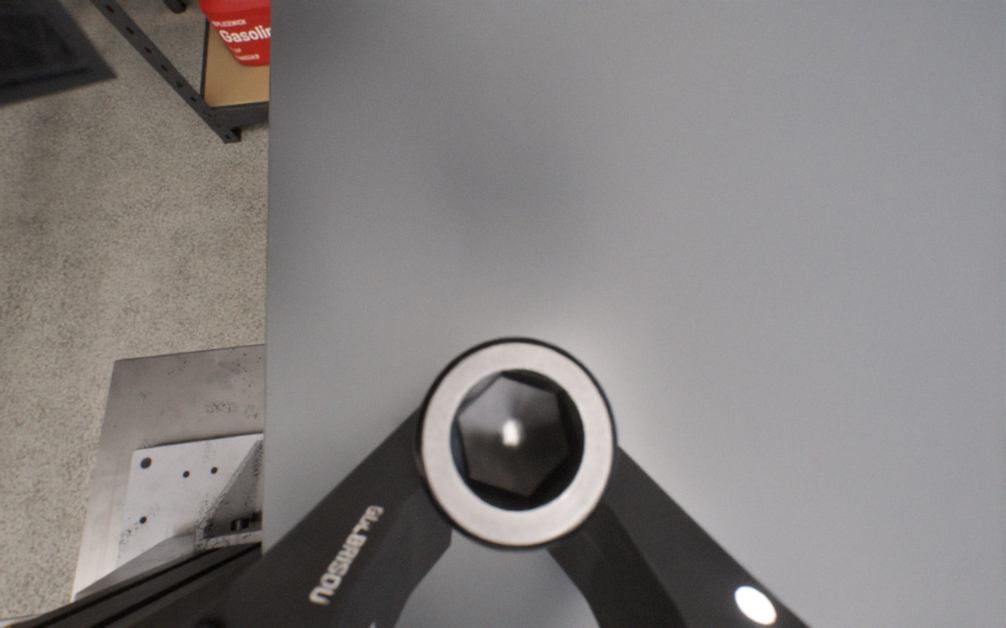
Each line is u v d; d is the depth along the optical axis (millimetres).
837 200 140
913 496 110
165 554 236
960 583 103
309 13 158
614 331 121
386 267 125
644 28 162
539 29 160
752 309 125
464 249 128
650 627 57
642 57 157
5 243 867
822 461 112
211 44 939
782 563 103
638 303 124
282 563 52
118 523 304
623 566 63
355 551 55
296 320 118
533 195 135
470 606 98
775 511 107
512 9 163
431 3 162
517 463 64
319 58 151
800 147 146
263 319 837
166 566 206
